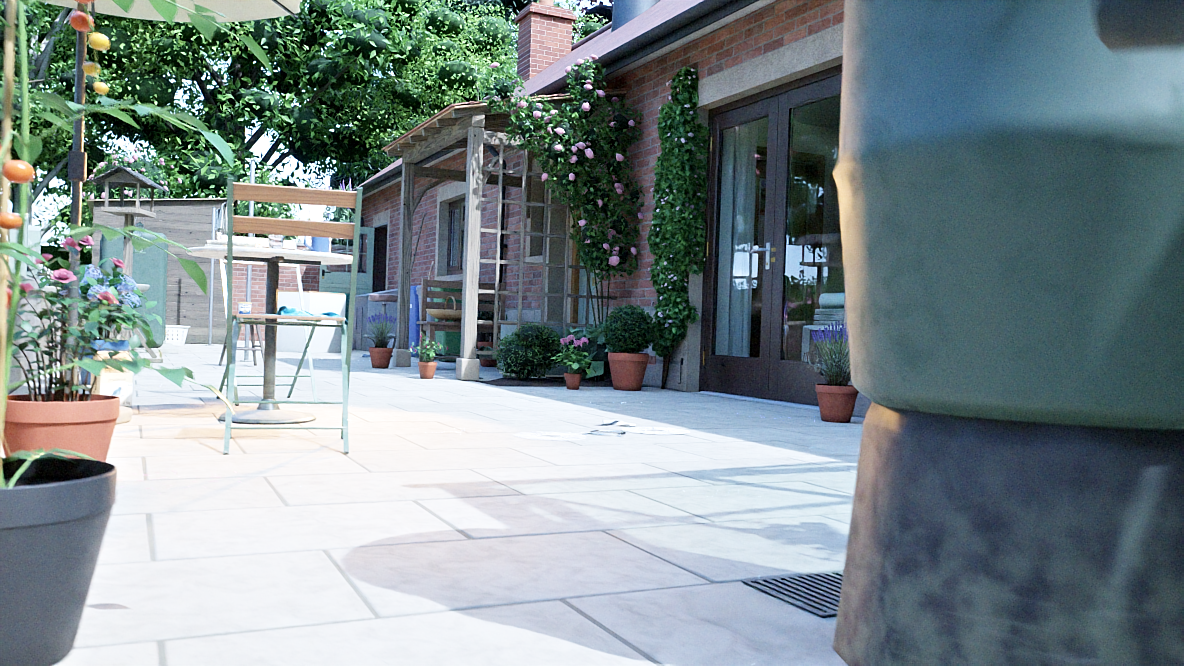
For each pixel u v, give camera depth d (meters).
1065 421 1.062
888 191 1.170
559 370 7.845
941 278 1.111
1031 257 1.043
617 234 8.014
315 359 10.233
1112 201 1.008
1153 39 0.332
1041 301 1.042
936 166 1.105
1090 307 1.024
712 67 6.768
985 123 1.060
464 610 1.497
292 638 1.339
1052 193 1.028
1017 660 1.069
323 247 4.016
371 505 2.315
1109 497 1.050
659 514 2.327
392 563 1.766
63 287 2.144
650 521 2.237
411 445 3.452
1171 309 1.010
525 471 2.934
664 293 7.090
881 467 1.269
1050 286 1.037
